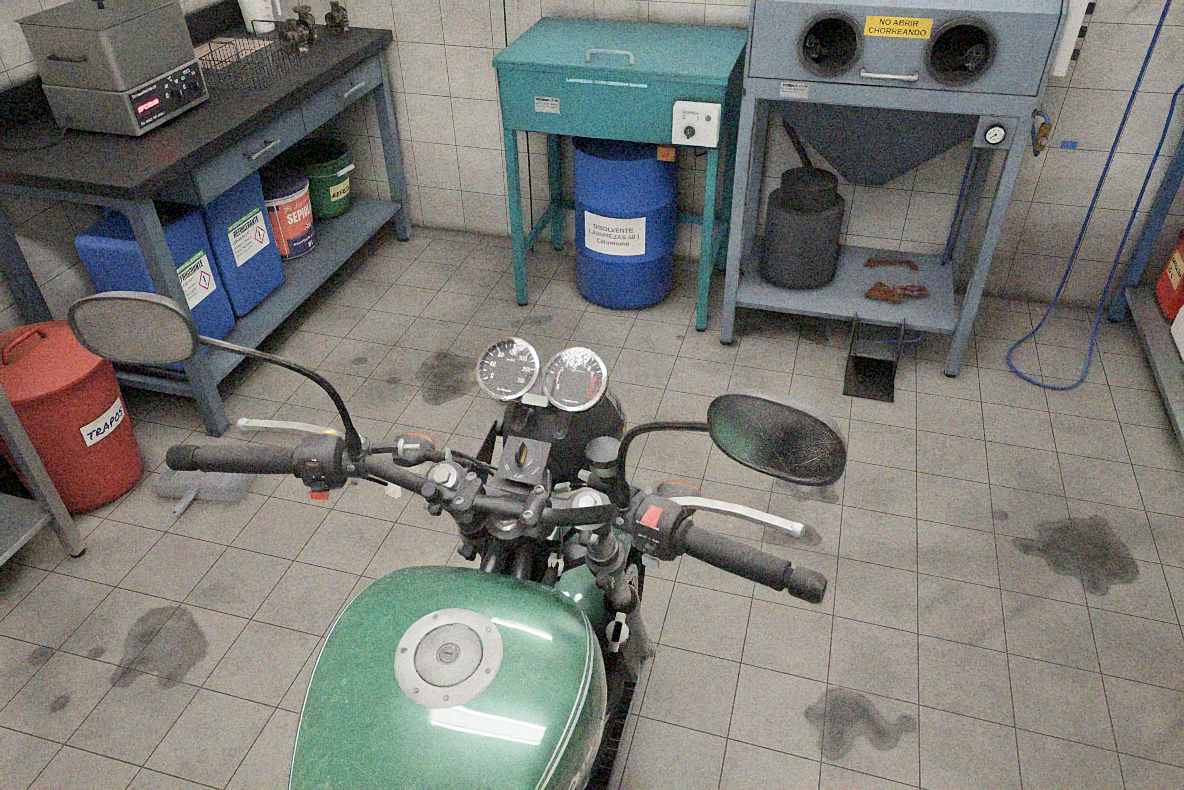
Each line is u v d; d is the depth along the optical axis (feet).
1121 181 9.881
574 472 4.105
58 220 9.165
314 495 3.534
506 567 3.919
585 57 9.242
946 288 10.162
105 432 8.002
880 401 9.440
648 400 9.518
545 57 9.263
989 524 7.993
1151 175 9.762
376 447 3.631
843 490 8.368
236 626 7.226
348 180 11.831
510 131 9.718
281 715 6.573
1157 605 7.258
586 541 3.639
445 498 3.629
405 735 3.107
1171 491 8.299
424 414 9.388
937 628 7.098
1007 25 7.616
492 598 3.489
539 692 3.182
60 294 9.330
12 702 6.716
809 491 8.364
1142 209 9.992
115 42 7.741
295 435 9.146
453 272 11.803
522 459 3.757
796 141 10.451
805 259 9.963
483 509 3.598
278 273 10.297
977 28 7.819
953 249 10.676
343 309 11.099
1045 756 6.232
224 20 10.979
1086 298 10.762
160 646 7.086
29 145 8.117
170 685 6.799
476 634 3.364
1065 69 7.749
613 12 10.336
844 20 7.901
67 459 7.860
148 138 8.229
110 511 8.310
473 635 3.334
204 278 9.067
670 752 6.284
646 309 10.987
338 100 10.284
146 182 7.509
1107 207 10.081
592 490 3.738
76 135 8.304
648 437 9.028
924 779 6.106
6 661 7.008
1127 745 6.294
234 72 9.197
